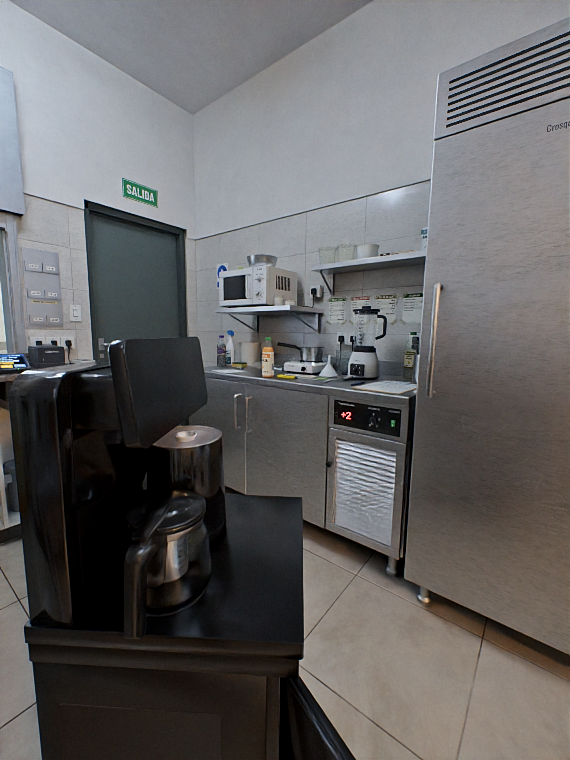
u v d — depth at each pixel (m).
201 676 0.394
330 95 2.130
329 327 2.308
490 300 1.074
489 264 1.067
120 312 2.712
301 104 2.265
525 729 0.963
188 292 3.097
